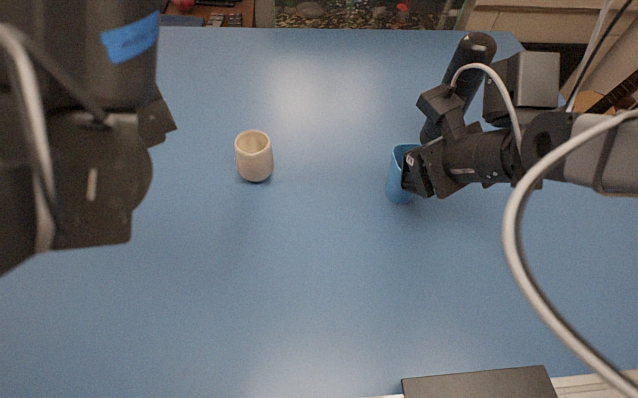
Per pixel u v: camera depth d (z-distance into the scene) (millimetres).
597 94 1319
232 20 1130
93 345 446
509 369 428
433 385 411
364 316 491
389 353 464
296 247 549
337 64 859
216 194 600
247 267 524
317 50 891
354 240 564
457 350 472
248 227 565
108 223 183
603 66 1548
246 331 469
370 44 925
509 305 515
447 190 446
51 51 129
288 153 669
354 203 608
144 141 271
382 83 824
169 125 292
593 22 1349
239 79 797
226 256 532
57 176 136
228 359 447
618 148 218
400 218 595
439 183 441
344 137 706
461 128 432
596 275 554
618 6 1252
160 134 276
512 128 340
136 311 475
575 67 1499
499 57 928
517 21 1322
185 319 473
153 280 502
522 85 336
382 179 645
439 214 606
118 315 470
